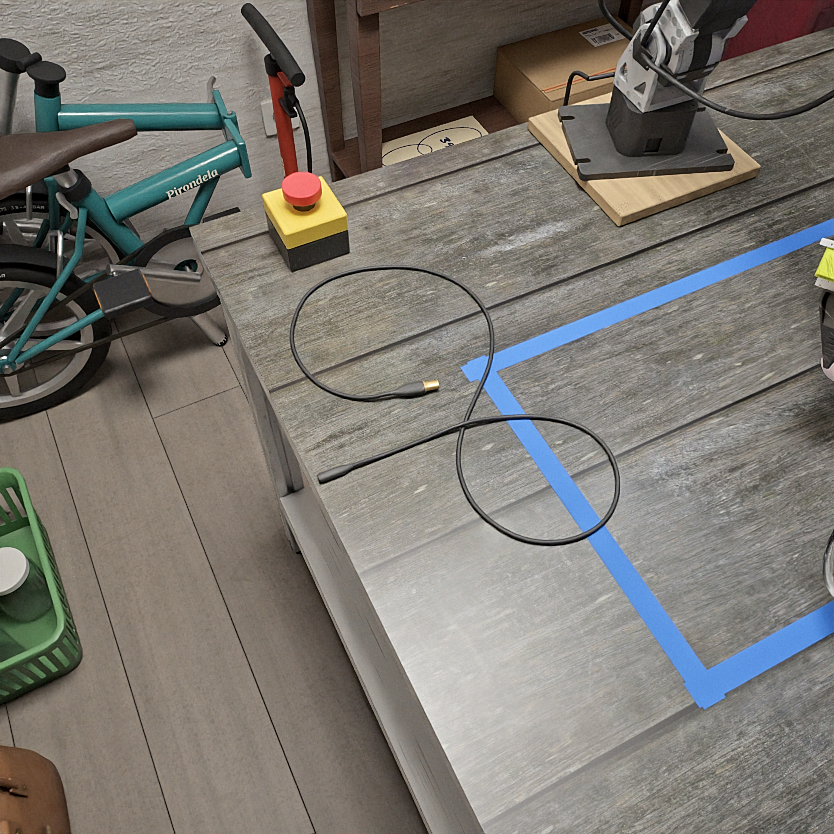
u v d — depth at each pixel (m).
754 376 0.767
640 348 0.786
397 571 0.650
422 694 0.595
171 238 1.443
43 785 1.183
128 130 1.293
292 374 0.763
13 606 1.427
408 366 0.770
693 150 0.920
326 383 0.758
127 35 1.488
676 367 0.773
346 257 0.853
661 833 0.544
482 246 0.864
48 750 1.293
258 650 1.389
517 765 0.568
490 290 0.828
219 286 0.827
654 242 0.871
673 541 0.668
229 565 1.478
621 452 0.717
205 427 1.651
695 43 0.796
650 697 0.595
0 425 1.648
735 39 2.029
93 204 1.359
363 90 1.500
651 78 0.831
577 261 0.853
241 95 1.688
